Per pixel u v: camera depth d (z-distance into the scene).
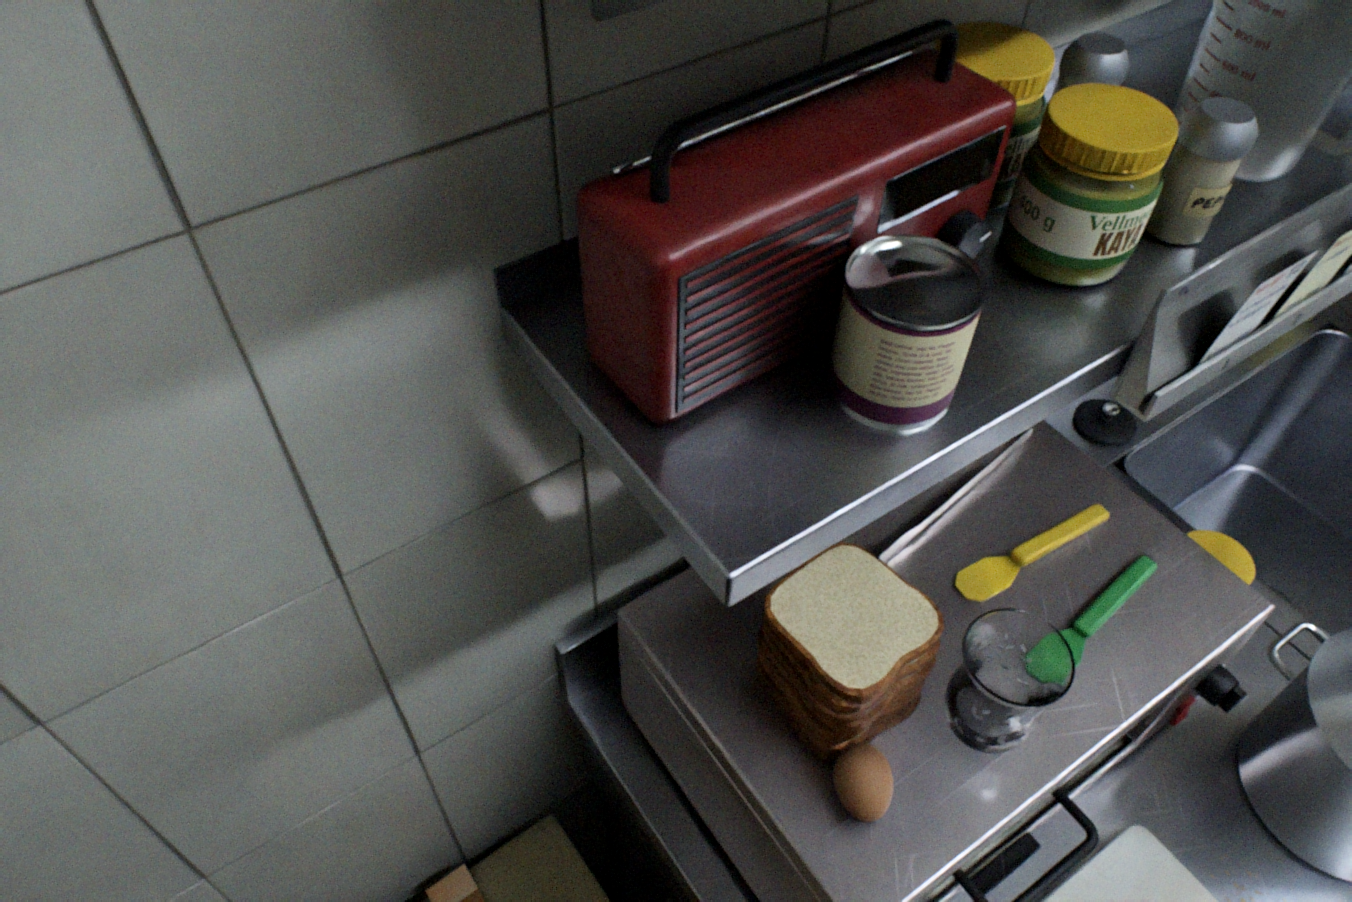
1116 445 1.254
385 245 0.548
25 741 0.634
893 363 0.526
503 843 1.194
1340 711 0.851
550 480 0.777
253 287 0.518
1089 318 0.628
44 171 0.425
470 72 0.510
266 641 0.706
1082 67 0.671
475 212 0.569
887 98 0.558
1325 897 0.904
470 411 0.674
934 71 0.578
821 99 0.556
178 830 0.792
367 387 0.607
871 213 0.543
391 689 0.839
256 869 0.901
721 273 0.494
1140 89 0.810
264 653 0.713
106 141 0.431
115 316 0.485
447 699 0.901
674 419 0.555
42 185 0.428
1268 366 1.358
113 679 0.642
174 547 0.601
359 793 0.920
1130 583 0.866
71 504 0.539
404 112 0.503
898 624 0.733
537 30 0.517
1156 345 0.604
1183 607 0.866
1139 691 0.814
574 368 0.592
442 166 0.537
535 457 0.747
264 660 0.718
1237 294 0.632
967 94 0.562
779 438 0.559
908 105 0.553
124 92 0.423
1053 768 0.770
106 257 0.466
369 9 0.460
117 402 0.516
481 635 0.864
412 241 0.557
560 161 0.581
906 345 0.515
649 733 0.948
